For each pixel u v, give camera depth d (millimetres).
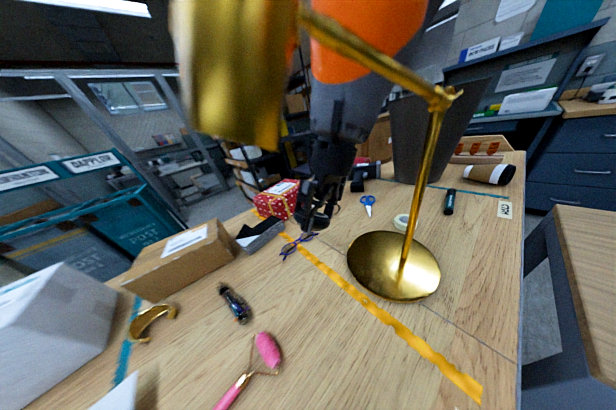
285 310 278
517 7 1235
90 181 3314
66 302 279
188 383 219
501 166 444
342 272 321
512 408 153
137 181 3058
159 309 316
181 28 67
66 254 1057
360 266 314
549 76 1281
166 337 280
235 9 62
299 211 232
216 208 3023
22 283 285
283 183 627
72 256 1077
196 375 225
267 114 87
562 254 255
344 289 289
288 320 263
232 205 2988
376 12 129
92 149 3980
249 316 282
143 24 2885
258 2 64
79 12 2016
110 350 280
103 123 2356
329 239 414
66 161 1189
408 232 269
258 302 302
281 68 83
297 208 234
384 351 206
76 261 1096
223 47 66
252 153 1798
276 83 84
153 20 2850
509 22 1289
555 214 318
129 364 255
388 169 755
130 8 1855
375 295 263
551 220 325
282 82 88
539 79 1318
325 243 407
